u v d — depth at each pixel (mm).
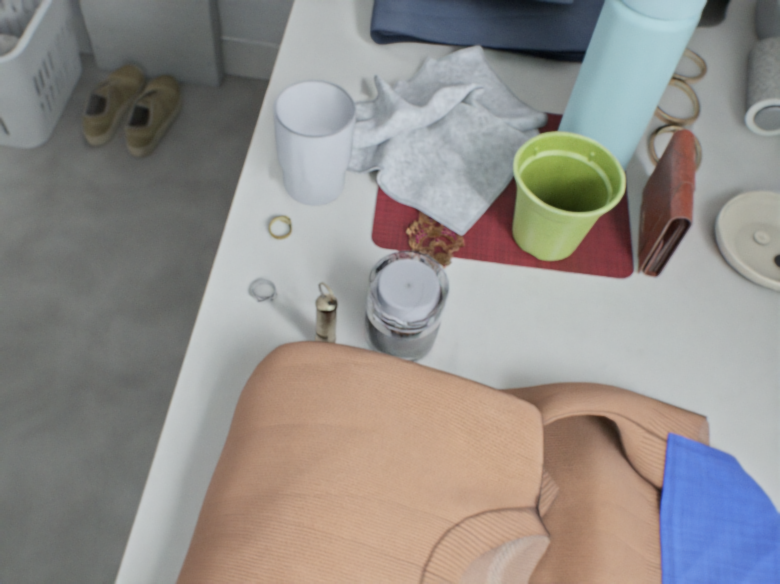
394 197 747
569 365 665
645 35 618
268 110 804
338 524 481
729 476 605
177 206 1893
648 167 797
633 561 555
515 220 714
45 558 1434
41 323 1695
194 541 523
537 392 600
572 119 724
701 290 717
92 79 2105
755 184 794
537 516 564
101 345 1676
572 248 711
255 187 748
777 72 818
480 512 536
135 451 1555
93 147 1976
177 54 2041
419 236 722
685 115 842
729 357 680
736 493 599
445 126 782
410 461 521
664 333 689
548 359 667
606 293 708
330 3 903
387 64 854
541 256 715
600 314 696
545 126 816
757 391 664
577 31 849
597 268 721
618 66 650
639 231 744
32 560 1430
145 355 1671
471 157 773
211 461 599
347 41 870
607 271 720
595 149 690
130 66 2063
